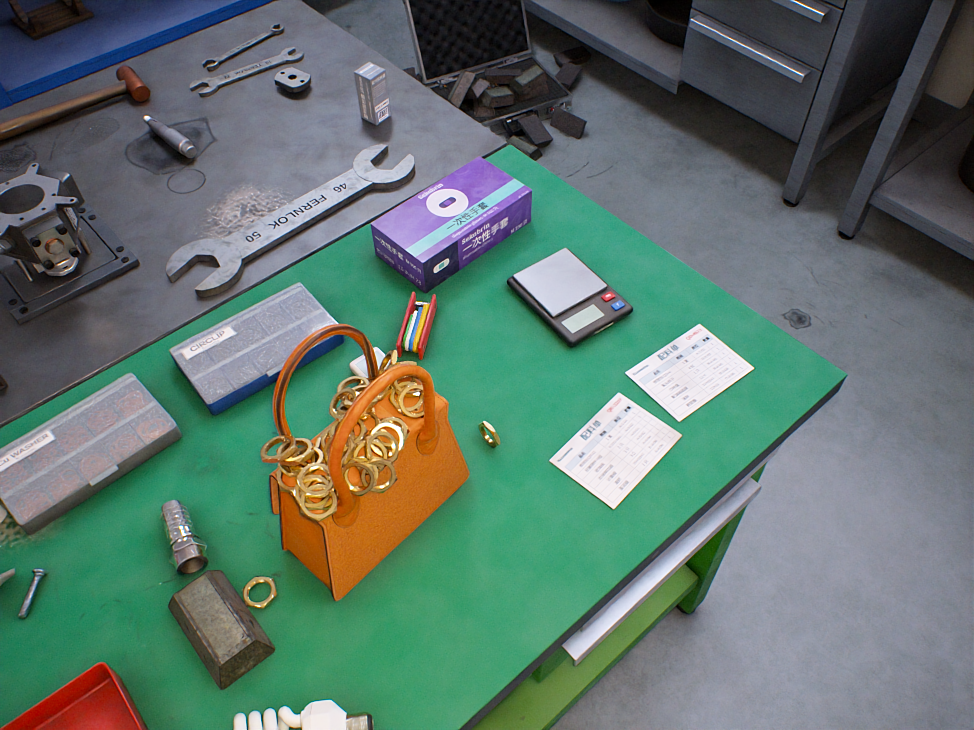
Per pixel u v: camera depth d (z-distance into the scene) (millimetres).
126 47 2868
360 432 889
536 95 2897
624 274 1299
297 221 1360
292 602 973
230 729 888
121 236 1361
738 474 1081
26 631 956
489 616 961
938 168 2423
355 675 921
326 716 841
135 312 1257
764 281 2421
